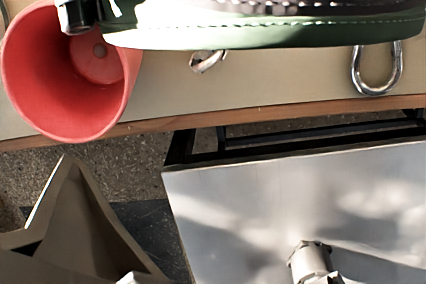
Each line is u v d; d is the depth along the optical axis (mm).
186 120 328
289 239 455
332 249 464
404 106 303
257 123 1257
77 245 96
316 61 287
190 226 451
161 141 1324
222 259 485
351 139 396
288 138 1134
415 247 459
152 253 1689
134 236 1627
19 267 50
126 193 1481
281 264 485
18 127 343
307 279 417
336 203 416
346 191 405
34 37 224
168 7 85
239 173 398
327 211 424
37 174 1460
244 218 437
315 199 414
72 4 90
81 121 252
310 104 311
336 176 393
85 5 102
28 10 184
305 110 314
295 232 447
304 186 404
